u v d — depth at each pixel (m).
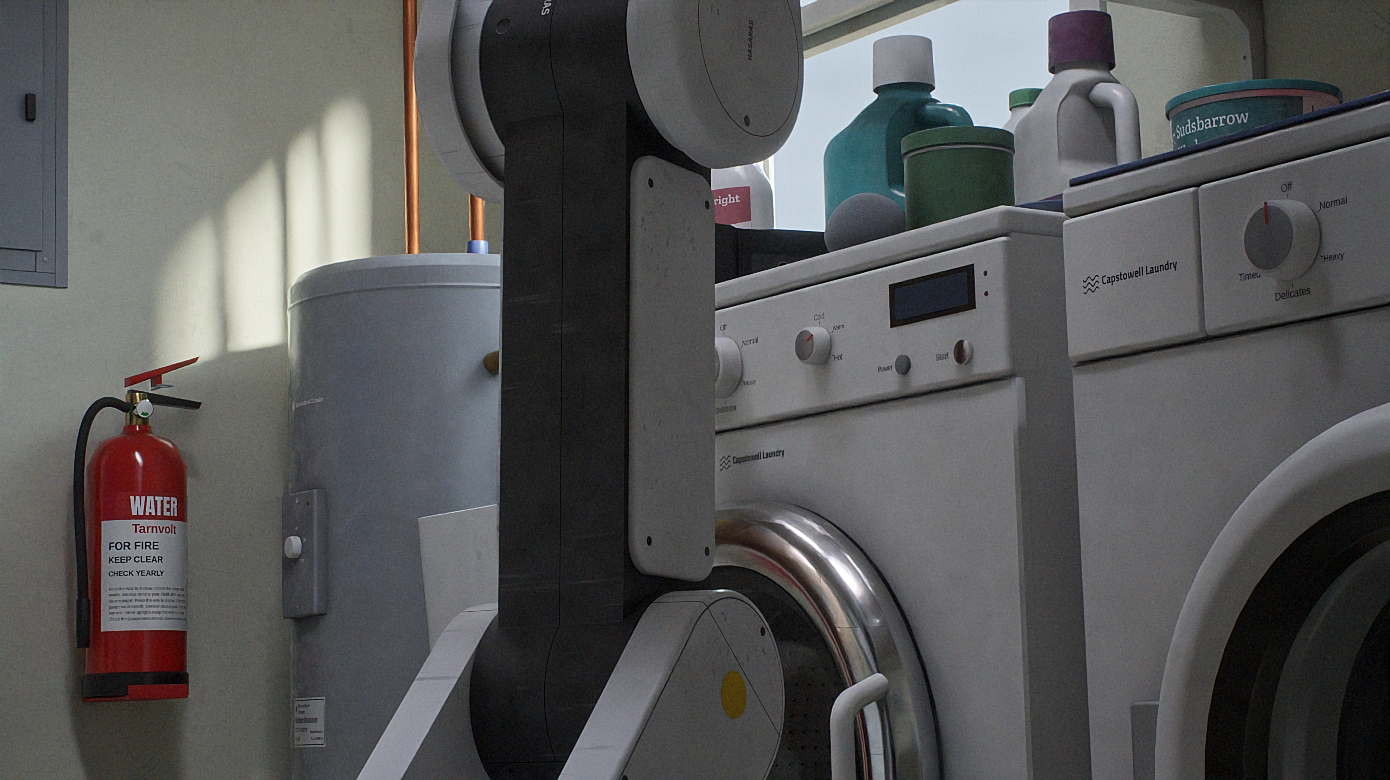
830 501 2.155
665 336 1.647
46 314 3.878
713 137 1.630
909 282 2.076
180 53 4.054
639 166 1.644
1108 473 1.882
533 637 1.618
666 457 1.635
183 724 3.922
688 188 1.687
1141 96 3.125
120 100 3.987
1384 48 2.818
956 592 2.016
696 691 1.564
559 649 1.600
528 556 1.636
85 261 3.923
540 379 1.651
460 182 1.737
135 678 3.710
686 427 1.658
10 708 3.774
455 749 1.610
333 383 3.697
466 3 1.731
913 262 2.075
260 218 4.097
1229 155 1.793
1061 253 2.019
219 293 4.041
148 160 4.001
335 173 4.183
